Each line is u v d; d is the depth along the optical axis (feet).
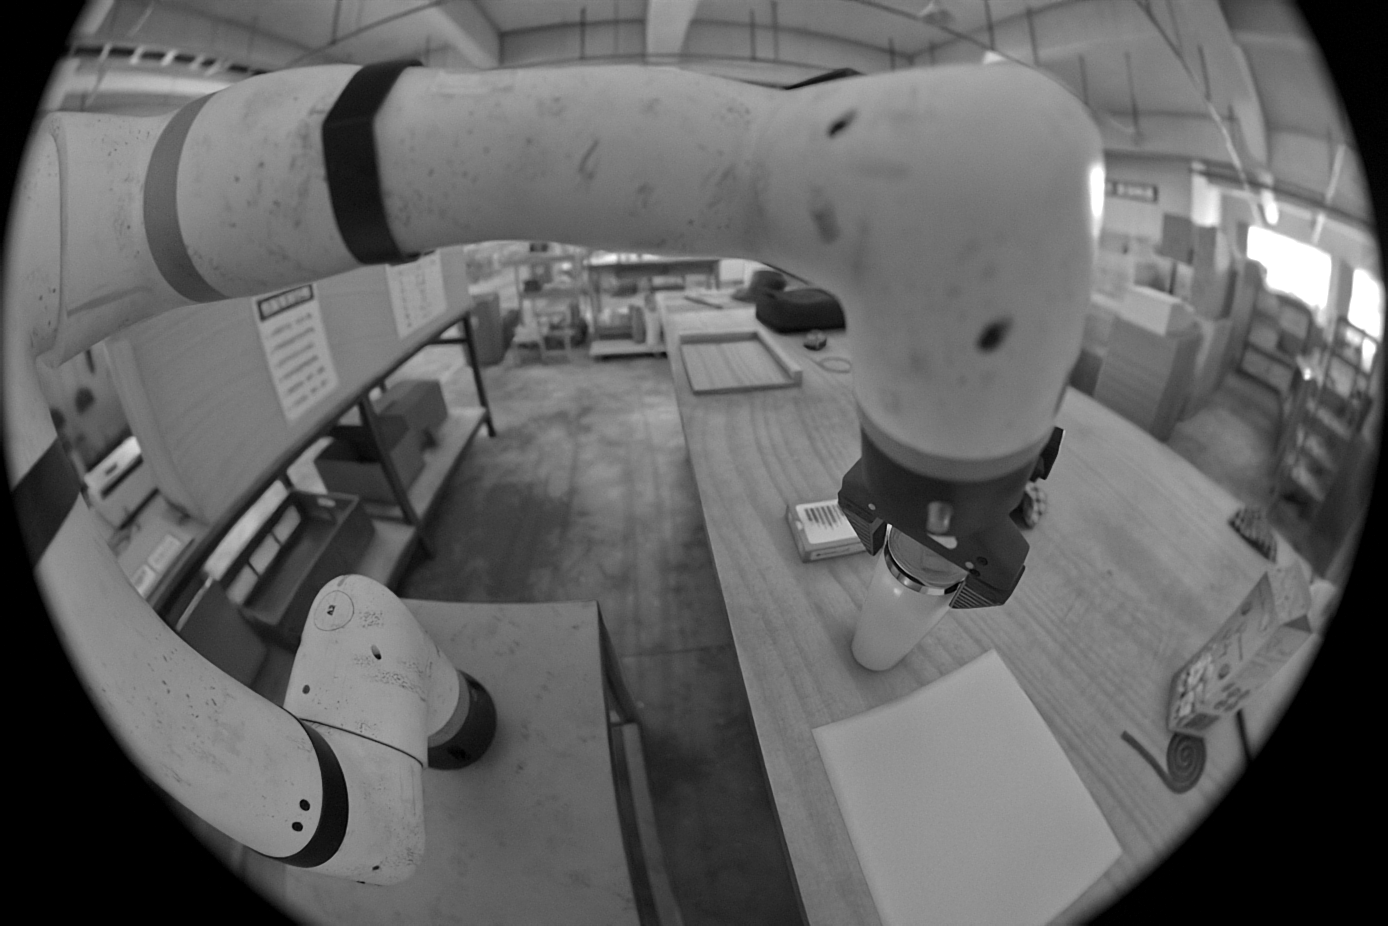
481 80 0.428
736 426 2.712
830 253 0.430
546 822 0.633
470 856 0.402
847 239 0.386
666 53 13.345
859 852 0.398
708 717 2.505
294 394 2.110
